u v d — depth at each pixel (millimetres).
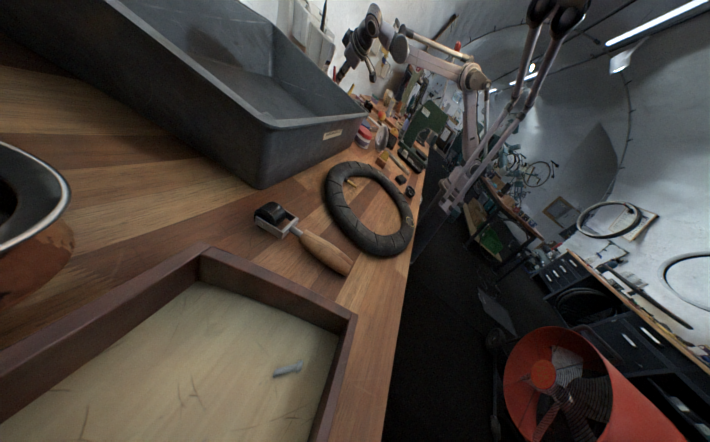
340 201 372
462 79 616
